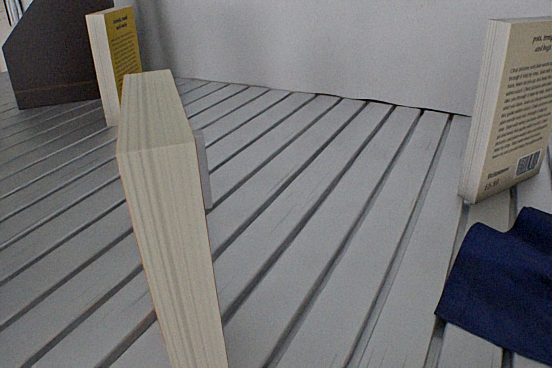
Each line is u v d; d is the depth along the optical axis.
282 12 0.814
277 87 0.898
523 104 0.442
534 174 0.529
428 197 0.491
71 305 0.342
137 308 0.341
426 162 0.573
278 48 0.855
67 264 0.392
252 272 0.382
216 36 0.915
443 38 0.705
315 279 0.372
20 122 0.769
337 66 0.820
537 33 0.402
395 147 0.619
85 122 0.752
